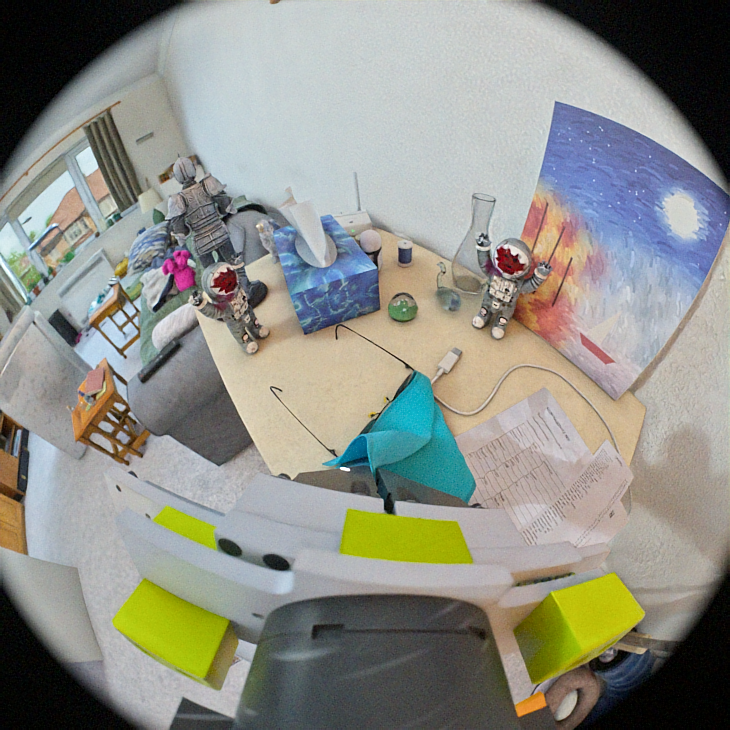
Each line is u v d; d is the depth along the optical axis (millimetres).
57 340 914
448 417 283
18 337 613
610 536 171
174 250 1424
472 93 206
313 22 199
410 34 164
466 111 238
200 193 263
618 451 220
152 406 649
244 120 680
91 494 999
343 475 109
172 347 684
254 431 297
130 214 1891
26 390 698
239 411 315
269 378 338
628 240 165
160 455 1145
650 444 266
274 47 304
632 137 89
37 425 778
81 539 816
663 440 238
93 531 862
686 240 100
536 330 331
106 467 1108
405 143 362
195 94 799
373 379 321
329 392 317
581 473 218
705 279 95
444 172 353
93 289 1977
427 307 384
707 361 136
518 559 54
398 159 402
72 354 1049
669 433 224
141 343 983
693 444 179
